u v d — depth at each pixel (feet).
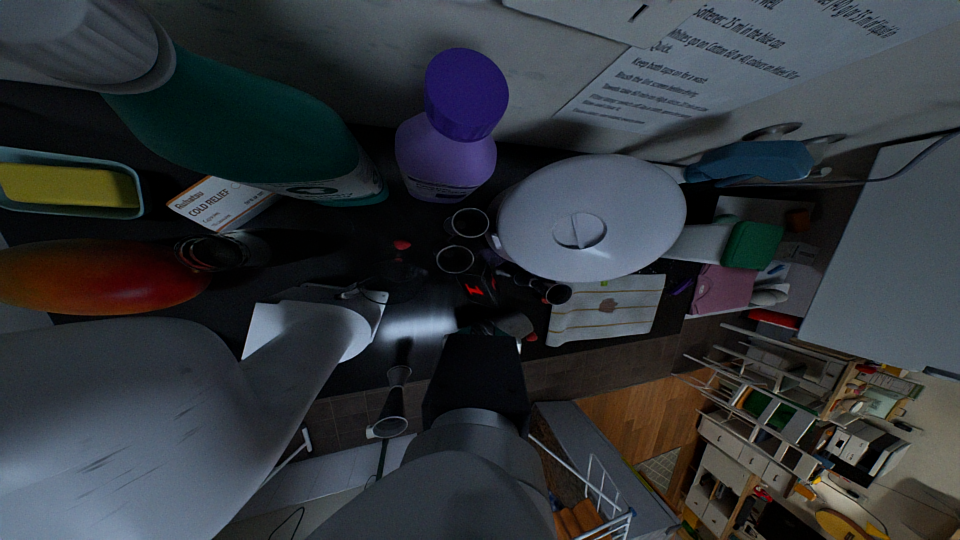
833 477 6.806
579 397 6.368
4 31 0.165
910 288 1.076
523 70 0.636
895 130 1.003
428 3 0.450
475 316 1.350
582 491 3.952
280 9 0.462
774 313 2.784
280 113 0.350
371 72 0.645
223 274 0.946
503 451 0.311
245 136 0.348
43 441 0.217
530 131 1.021
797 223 2.192
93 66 0.197
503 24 0.495
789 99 0.771
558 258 0.763
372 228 1.062
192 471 0.308
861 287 1.198
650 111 0.839
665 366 7.183
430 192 0.824
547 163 1.224
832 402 5.345
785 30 0.501
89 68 0.199
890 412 5.510
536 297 1.441
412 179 0.670
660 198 0.595
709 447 8.798
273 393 0.505
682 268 1.773
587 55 0.581
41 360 0.230
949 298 0.997
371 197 0.863
